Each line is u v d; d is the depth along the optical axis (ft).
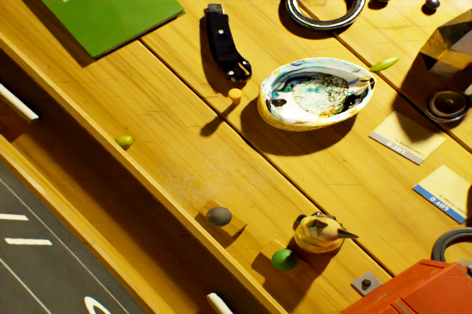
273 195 2.698
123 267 1.548
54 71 2.866
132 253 1.642
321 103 2.744
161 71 2.836
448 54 2.491
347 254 2.632
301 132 2.743
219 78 2.813
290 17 2.826
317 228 2.272
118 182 1.681
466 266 2.124
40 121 1.726
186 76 2.824
